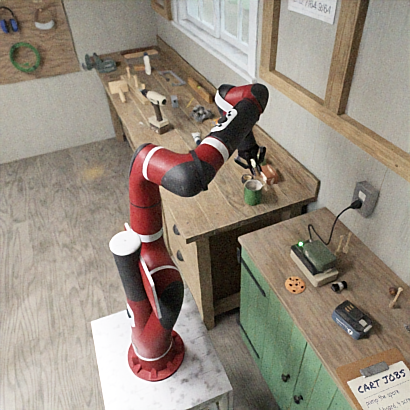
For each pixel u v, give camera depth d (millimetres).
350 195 1539
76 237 2861
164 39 3402
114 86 2716
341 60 1309
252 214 1674
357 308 1243
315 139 1656
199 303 2062
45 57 3281
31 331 2253
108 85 2878
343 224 1631
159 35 3518
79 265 2643
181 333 1407
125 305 2370
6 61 3180
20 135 3619
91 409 1897
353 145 1434
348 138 1393
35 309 2373
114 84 2725
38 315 2337
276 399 1802
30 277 2575
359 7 1170
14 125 3540
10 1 2944
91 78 3565
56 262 2672
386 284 1379
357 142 1353
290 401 1613
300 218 1671
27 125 3588
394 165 1221
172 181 961
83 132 3858
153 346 1182
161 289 1125
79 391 1968
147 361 1252
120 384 1269
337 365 1153
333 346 1201
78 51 3377
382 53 1183
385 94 1219
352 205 1419
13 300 2432
